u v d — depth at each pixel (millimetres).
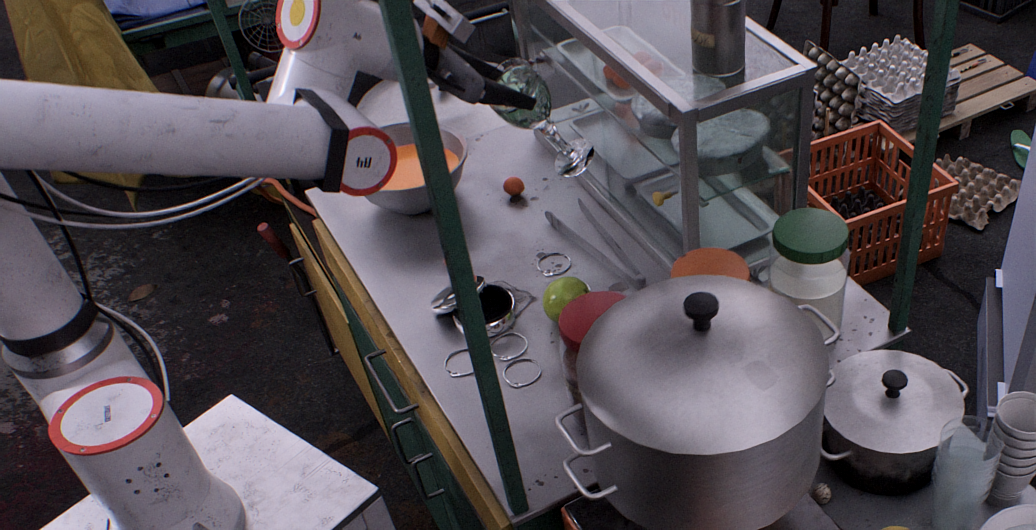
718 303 963
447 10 1213
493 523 1333
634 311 1019
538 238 1630
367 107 1992
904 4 4061
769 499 1010
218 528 1230
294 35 1114
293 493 1310
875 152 3070
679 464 947
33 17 2662
